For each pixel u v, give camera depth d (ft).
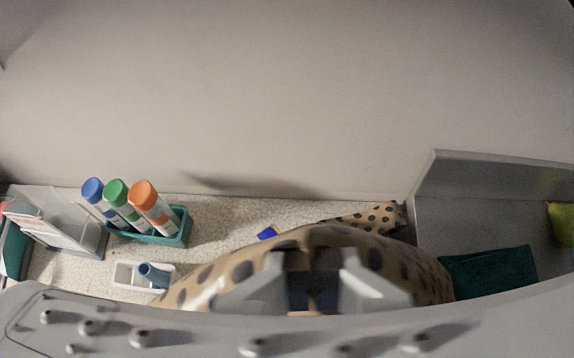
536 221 1.209
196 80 0.940
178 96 1.009
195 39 0.792
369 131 1.087
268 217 1.526
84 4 0.636
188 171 1.457
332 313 0.357
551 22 0.498
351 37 0.749
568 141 0.892
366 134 1.104
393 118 1.010
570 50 0.541
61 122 1.153
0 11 0.552
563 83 0.663
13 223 1.357
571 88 0.663
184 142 1.250
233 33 0.772
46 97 0.995
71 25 0.697
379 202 1.517
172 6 0.685
